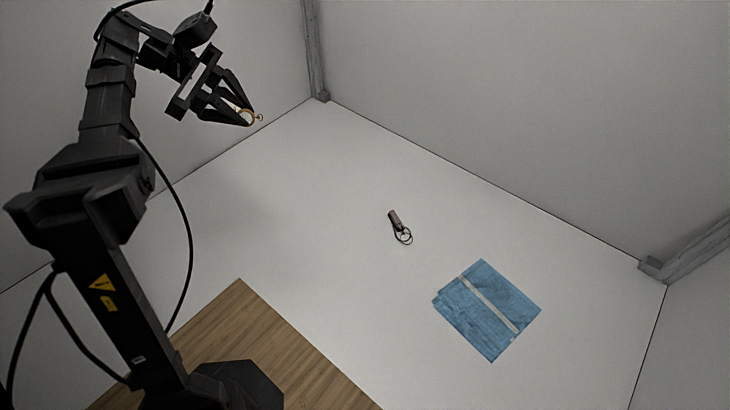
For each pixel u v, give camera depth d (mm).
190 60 530
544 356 642
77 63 619
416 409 588
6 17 524
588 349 649
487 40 692
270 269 750
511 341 655
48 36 571
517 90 714
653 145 616
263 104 998
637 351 647
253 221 829
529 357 640
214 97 551
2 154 603
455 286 722
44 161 656
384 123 1032
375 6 811
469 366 631
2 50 539
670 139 595
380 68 914
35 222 294
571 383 614
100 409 573
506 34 663
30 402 593
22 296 711
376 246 787
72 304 701
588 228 802
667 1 497
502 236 804
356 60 952
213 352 629
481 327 670
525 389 608
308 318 684
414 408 589
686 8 489
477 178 916
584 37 586
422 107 902
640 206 695
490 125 804
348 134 1024
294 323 678
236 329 655
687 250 666
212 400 433
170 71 543
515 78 702
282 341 641
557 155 743
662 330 642
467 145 882
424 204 862
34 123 615
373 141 1005
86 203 297
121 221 329
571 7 573
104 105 413
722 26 477
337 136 1018
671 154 607
